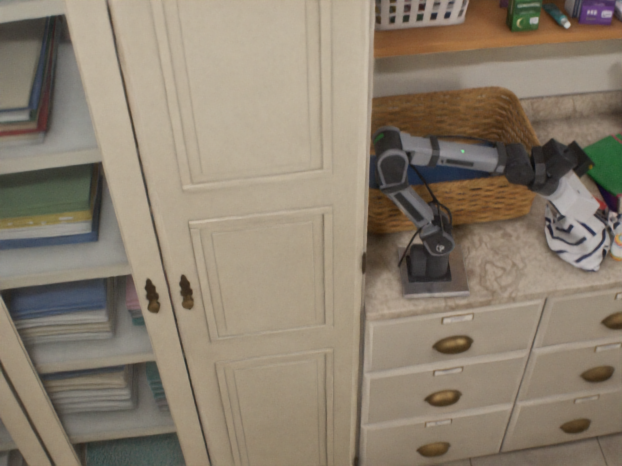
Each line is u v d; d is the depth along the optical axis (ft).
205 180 5.243
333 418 7.522
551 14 6.229
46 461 7.447
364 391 7.301
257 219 5.535
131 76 4.610
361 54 4.720
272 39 4.550
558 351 7.255
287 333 6.478
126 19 4.336
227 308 6.170
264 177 5.276
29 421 6.987
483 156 5.757
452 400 7.446
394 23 6.113
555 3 6.383
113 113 4.768
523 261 6.748
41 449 7.286
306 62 4.693
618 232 6.806
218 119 4.900
